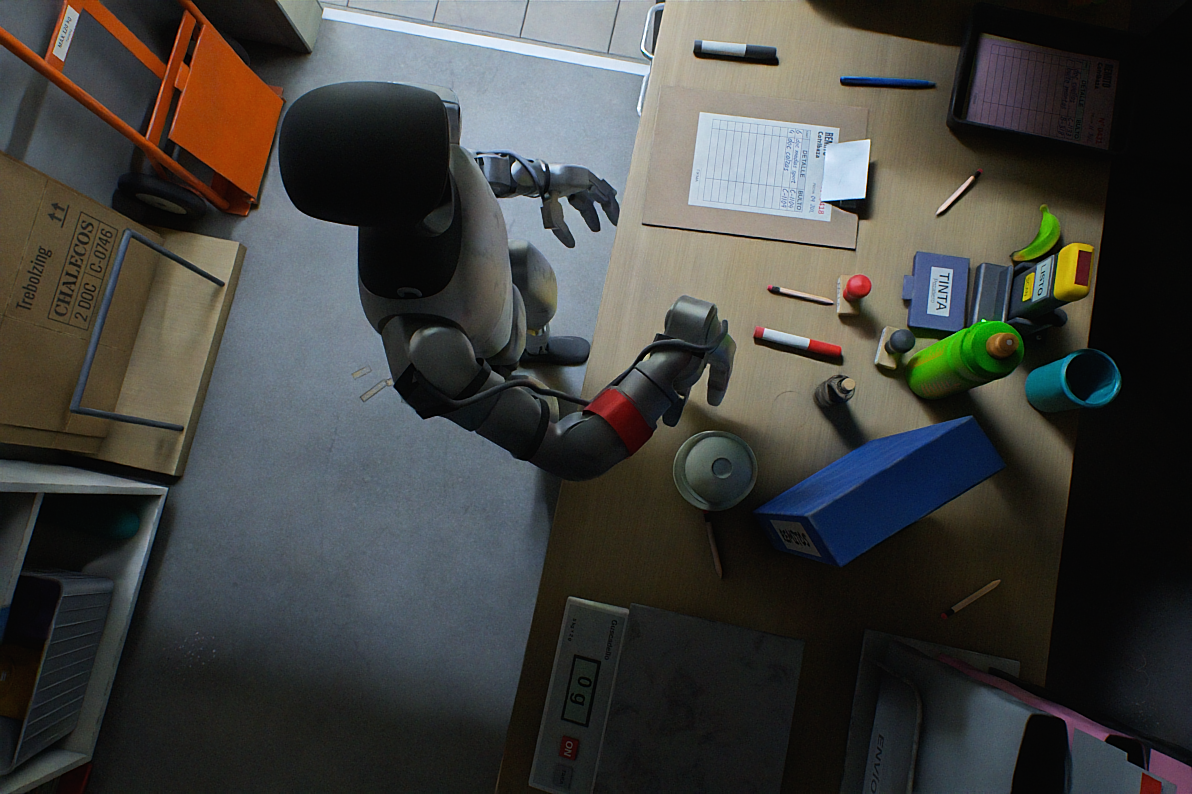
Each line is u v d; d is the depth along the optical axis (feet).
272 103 6.202
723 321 2.671
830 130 3.475
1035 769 2.142
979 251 3.395
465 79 6.399
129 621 5.604
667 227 3.444
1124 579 5.717
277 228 6.256
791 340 3.303
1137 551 5.743
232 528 5.926
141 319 6.030
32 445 5.311
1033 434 3.278
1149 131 5.215
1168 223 6.087
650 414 2.499
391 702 5.718
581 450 2.452
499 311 2.648
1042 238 3.315
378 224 1.877
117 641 5.542
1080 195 3.419
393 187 1.761
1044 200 3.420
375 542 5.885
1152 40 4.378
